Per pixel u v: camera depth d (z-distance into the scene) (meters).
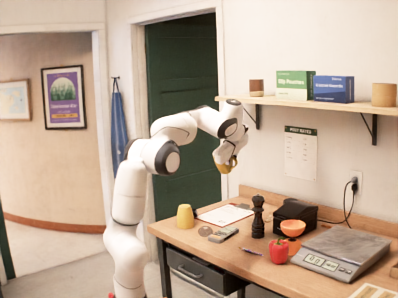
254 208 1.928
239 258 1.747
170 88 3.549
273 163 2.385
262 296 2.621
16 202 4.590
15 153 4.425
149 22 3.154
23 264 3.605
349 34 1.874
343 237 1.737
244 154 2.550
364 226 1.941
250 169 2.532
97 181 4.241
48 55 4.034
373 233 1.894
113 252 1.368
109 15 3.508
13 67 4.194
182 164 3.764
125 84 3.465
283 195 2.331
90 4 3.434
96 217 4.326
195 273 1.954
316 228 2.015
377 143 1.863
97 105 3.719
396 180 1.812
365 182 1.945
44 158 4.291
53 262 3.671
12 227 4.521
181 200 3.811
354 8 1.823
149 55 3.363
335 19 1.915
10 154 4.466
